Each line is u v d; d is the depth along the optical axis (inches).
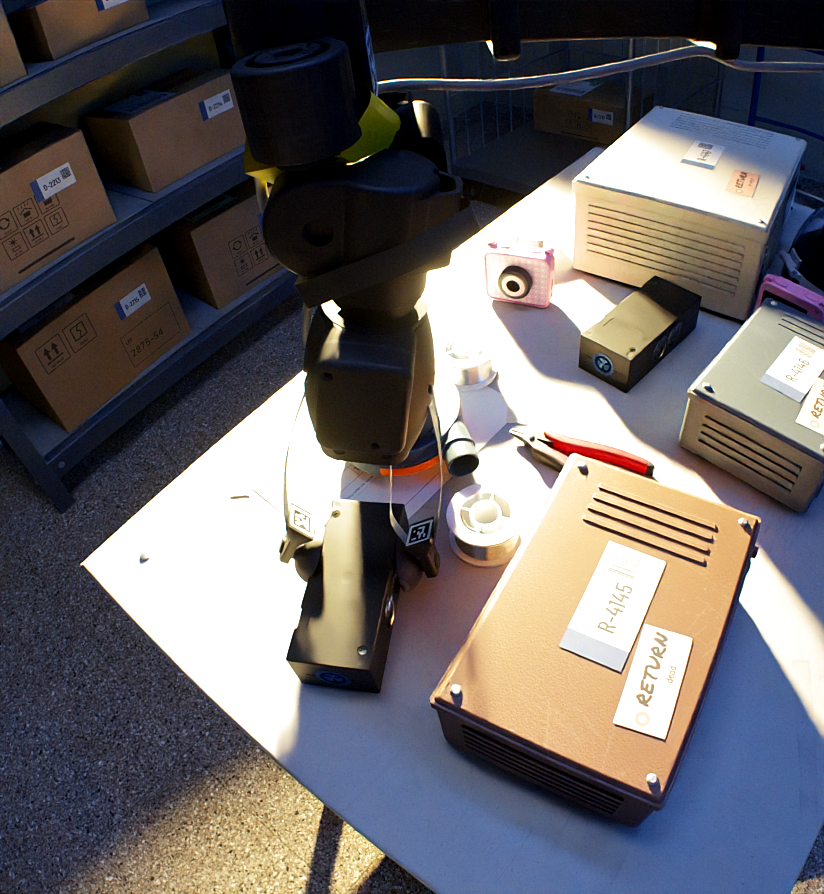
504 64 106.32
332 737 15.57
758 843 12.45
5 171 44.70
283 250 9.97
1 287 49.01
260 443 22.80
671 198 22.92
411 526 17.13
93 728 45.14
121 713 45.94
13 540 58.85
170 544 20.19
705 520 15.01
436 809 14.12
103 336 59.01
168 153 57.15
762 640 15.87
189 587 19.02
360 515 18.28
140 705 46.35
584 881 12.57
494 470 20.86
